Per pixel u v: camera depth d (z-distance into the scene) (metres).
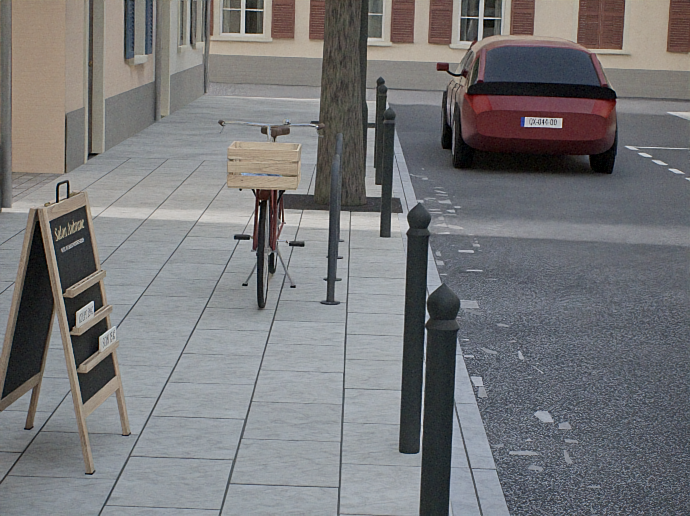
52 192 14.135
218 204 13.695
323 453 6.213
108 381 6.222
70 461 5.990
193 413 6.748
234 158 8.663
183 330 8.433
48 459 6.006
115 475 5.834
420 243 6.115
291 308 9.151
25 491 5.610
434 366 4.353
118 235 11.711
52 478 5.771
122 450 6.160
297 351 8.021
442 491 4.408
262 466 6.012
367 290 9.814
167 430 6.470
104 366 6.197
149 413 6.726
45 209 5.726
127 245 11.263
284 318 8.852
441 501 4.412
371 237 12.059
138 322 8.600
